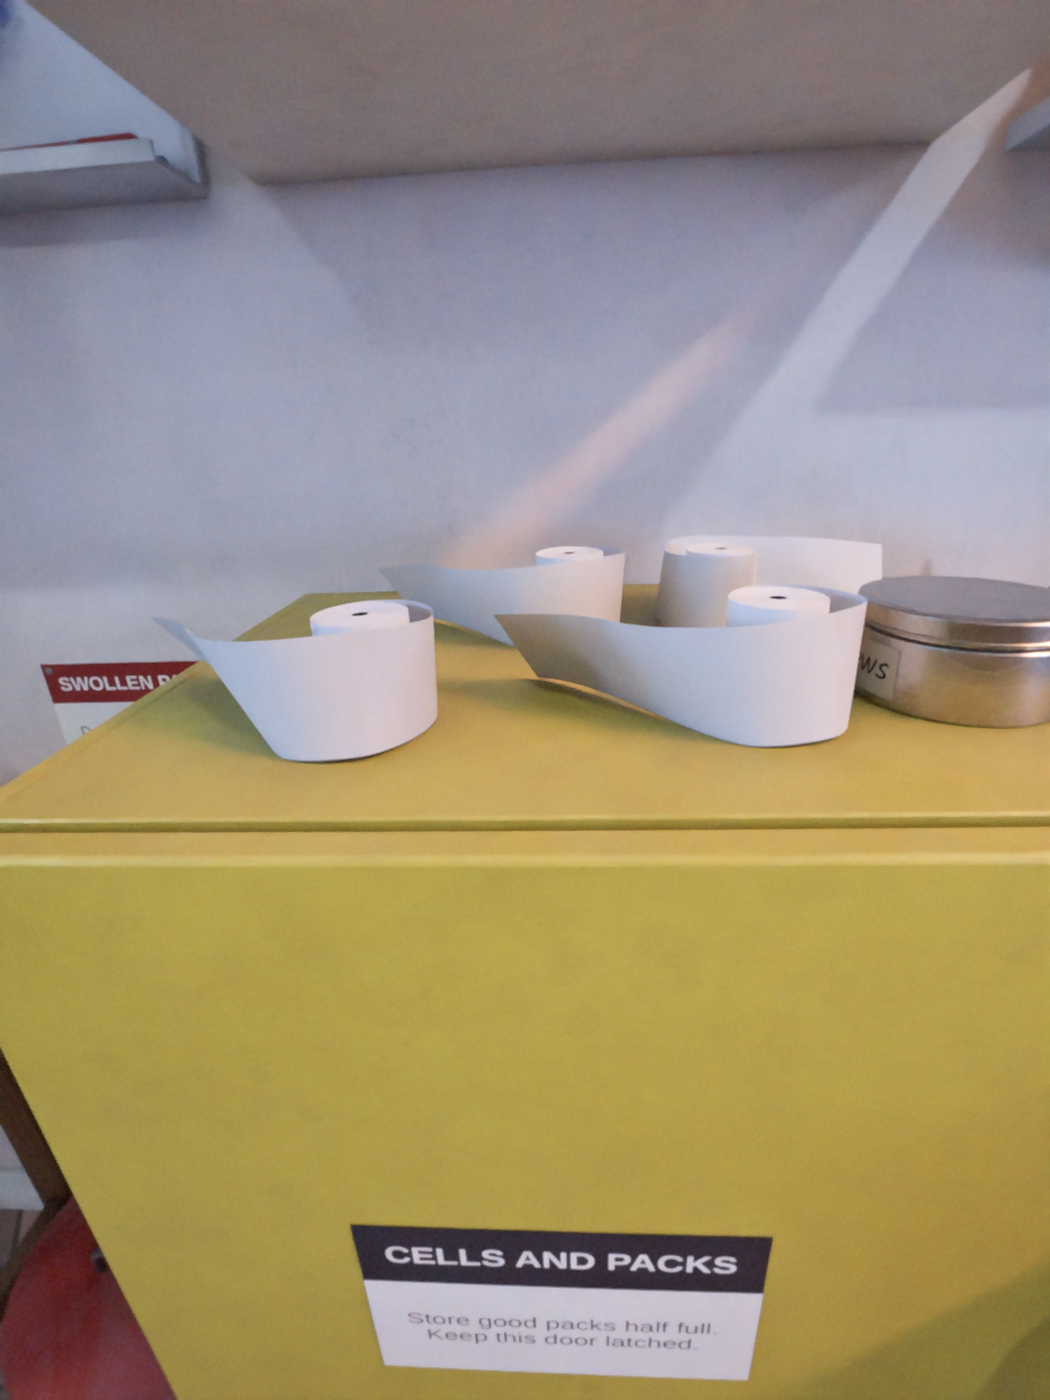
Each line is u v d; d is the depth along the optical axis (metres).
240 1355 0.365
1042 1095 0.257
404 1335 0.347
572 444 0.575
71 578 0.645
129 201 0.514
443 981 0.249
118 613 0.656
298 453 0.589
